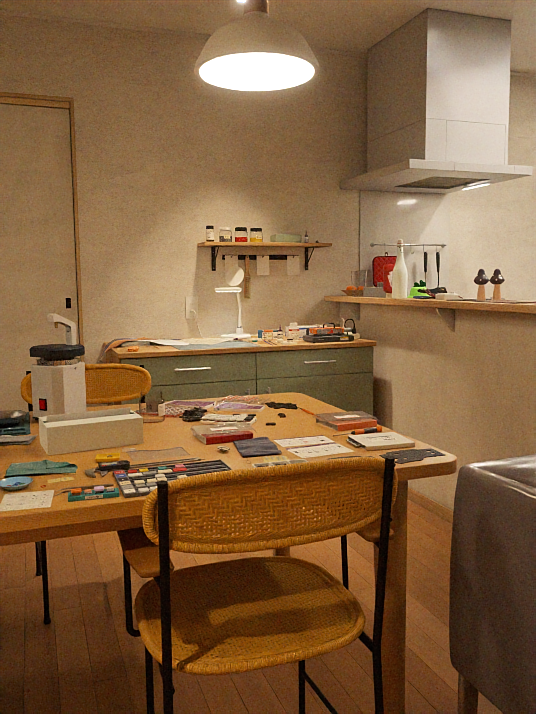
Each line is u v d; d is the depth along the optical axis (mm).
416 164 3123
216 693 1732
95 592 2304
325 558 2565
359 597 2247
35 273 3311
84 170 3324
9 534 1141
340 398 3292
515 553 1135
